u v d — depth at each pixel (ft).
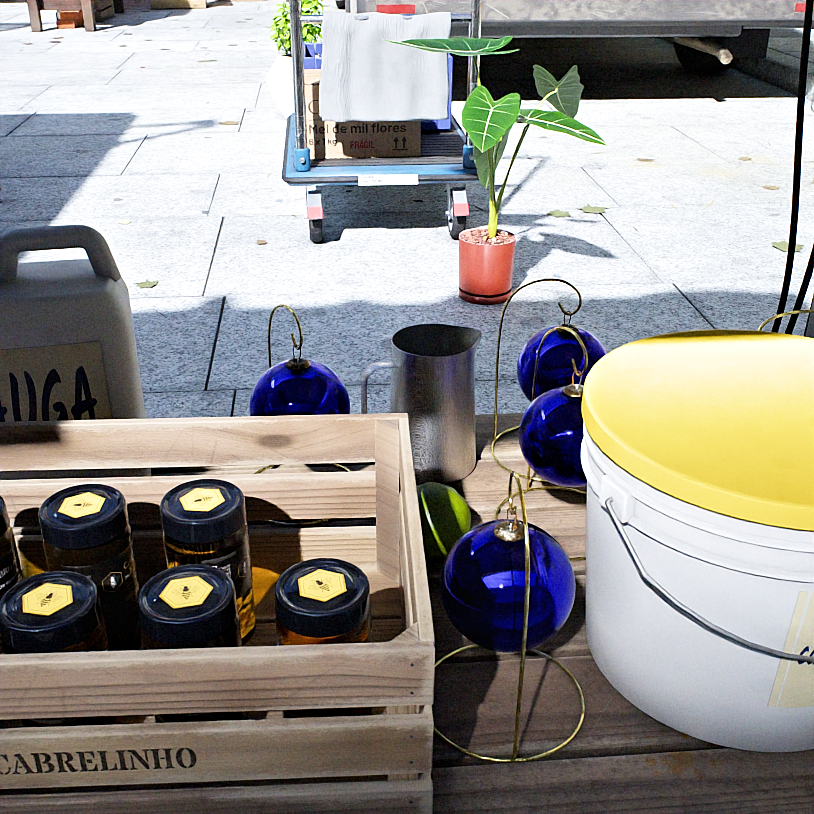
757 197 9.210
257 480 2.813
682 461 2.151
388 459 2.761
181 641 2.112
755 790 2.290
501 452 3.677
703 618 2.159
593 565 2.547
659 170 10.096
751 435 2.255
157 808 2.060
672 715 2.435
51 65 16.165
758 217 8.639
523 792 2.284
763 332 2.782
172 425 2.716
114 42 18.701
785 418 2.329
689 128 11.943
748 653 2.232
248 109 12.901
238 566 2.537
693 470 2.117
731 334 2.774
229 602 2.159
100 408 3.160
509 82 14.801
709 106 13.195
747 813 2.233
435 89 7.327
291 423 2.733
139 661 1.874
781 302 3.278
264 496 2.839
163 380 5.715
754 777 2.324
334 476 2.823
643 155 10.692
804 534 2.031
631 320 6.539
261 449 2.767
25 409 3.105
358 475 2.828
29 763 1.982
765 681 2.264
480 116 5.943
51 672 1.875
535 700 2.546
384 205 8.927
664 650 2.356
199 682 1.906
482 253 6.596
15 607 2.139
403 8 11.713
